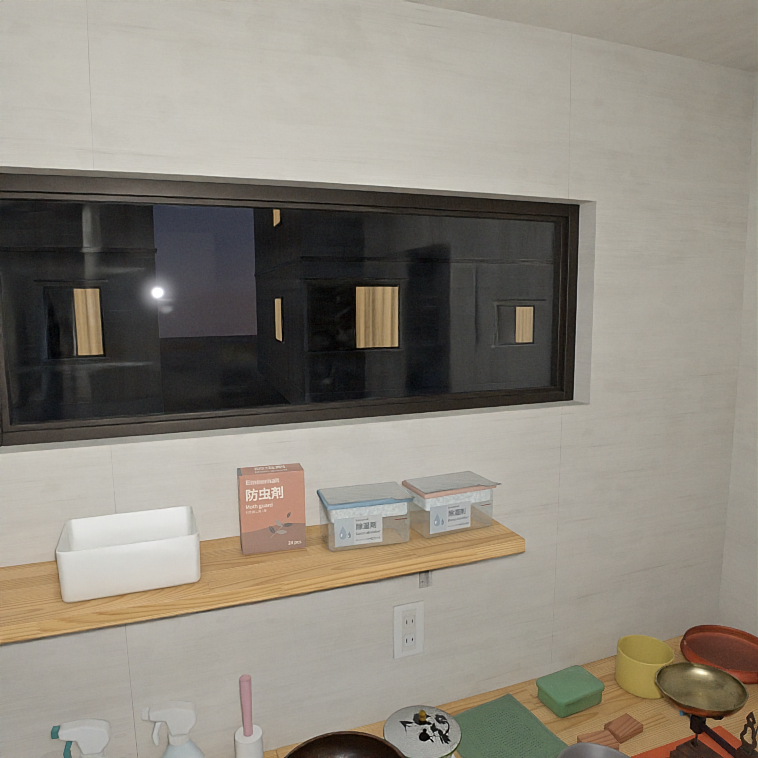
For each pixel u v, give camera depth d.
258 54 1.002
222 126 0.996
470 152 1.164
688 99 1.343
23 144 0.896
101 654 1.029
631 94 1.285
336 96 1.058
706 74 1.354
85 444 0.998
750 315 1.464
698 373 1.455
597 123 1.262
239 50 0.990
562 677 1.312
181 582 0.893
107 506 1.004
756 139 1.417
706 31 1.191
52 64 0.896
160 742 1.085
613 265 1.321
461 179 1.164
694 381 1.453
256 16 0.993
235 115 1.001
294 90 1.031
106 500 1.002
